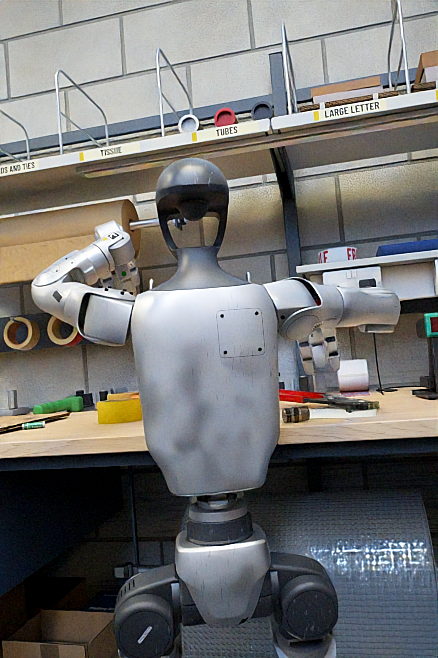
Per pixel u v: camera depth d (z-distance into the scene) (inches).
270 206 70.68
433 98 50.43
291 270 66.98
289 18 71.01
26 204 71.79
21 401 77.25
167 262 73.38
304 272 57.82
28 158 74.26
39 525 51.14
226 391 29.93
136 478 73.19
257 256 70.85
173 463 29.71
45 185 65.21
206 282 30.69
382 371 66.99
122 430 42.58
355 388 60.67
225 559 29.83
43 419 54.24
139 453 40.73
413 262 57.21
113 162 59.24
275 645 33.02
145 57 75.13
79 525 58.40
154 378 29.77
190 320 29.93
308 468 65.68
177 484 29.75
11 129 79.18
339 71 69.41
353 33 69.21
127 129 72.73
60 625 57.43
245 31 72.22
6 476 47.02
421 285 57.09
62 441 40.18
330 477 67.80
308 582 30.79
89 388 75.11
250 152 60.24
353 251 60.00
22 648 51.39
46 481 53.01
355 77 68.94
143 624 29.90
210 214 34.43
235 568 29.77
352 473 67.25
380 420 35.78
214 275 31.01
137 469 73.39
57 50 78.07
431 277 56.90
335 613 30.89
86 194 69.82
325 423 36.61
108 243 39.11
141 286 74.21
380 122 53.43
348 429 35.86
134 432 40.61
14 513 47.61
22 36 79.57
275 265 70.22
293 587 30.79
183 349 29.77
